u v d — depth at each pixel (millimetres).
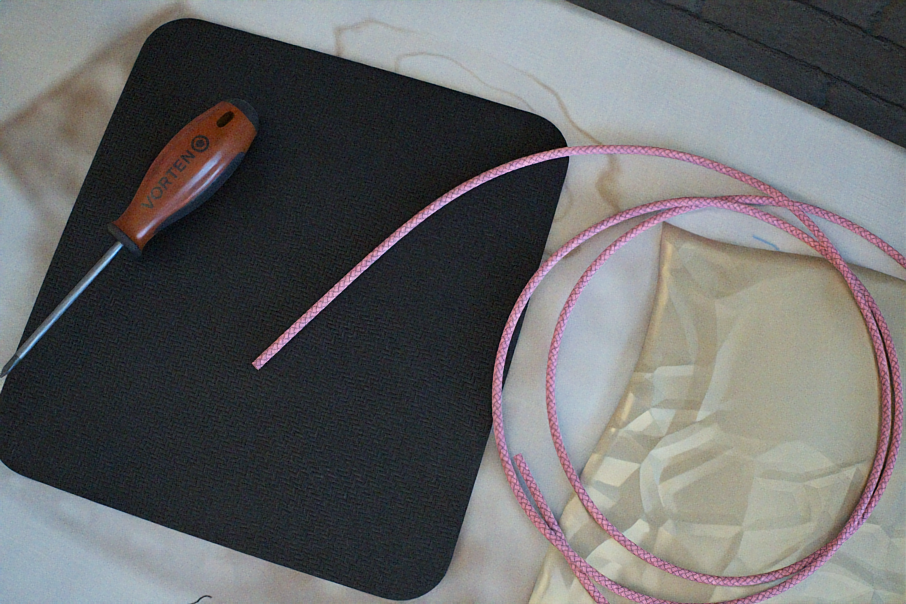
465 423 508
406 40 559
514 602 491
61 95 545
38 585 484
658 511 503
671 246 535
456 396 511
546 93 554
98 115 543
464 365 515
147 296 517
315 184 535
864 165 552
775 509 505
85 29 555
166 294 518
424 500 498
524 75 556
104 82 548
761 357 523
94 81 548
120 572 487
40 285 520
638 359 521
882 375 519
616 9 934
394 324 519
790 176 548
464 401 511
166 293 518
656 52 563
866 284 534
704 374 520
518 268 528
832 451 513
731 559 498
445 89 550
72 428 500
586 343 522
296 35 558
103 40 554
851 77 881
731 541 501
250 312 517
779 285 532
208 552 491
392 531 494
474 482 501
